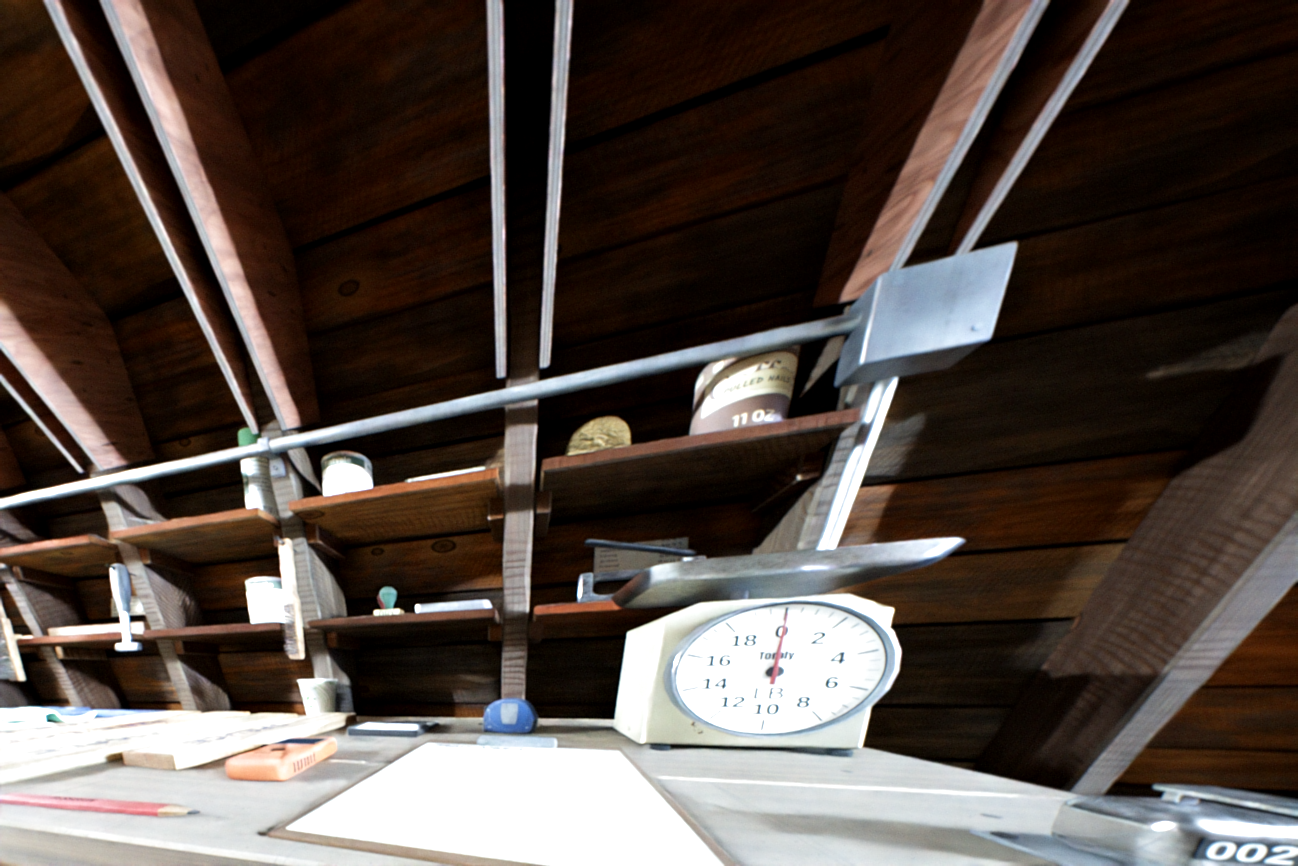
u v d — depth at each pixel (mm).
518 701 545
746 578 366
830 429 443
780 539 570
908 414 533
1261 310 432
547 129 424
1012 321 477
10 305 588
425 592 816
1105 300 454
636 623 722
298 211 575
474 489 573
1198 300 440
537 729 596
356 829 213
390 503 615
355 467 635
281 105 487
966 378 506
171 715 767
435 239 571
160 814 245
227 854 197
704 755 396
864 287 427
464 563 770
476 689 888
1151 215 423
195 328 701
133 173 428
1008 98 349
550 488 574
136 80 378
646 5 410
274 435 633
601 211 520
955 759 716
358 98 478
